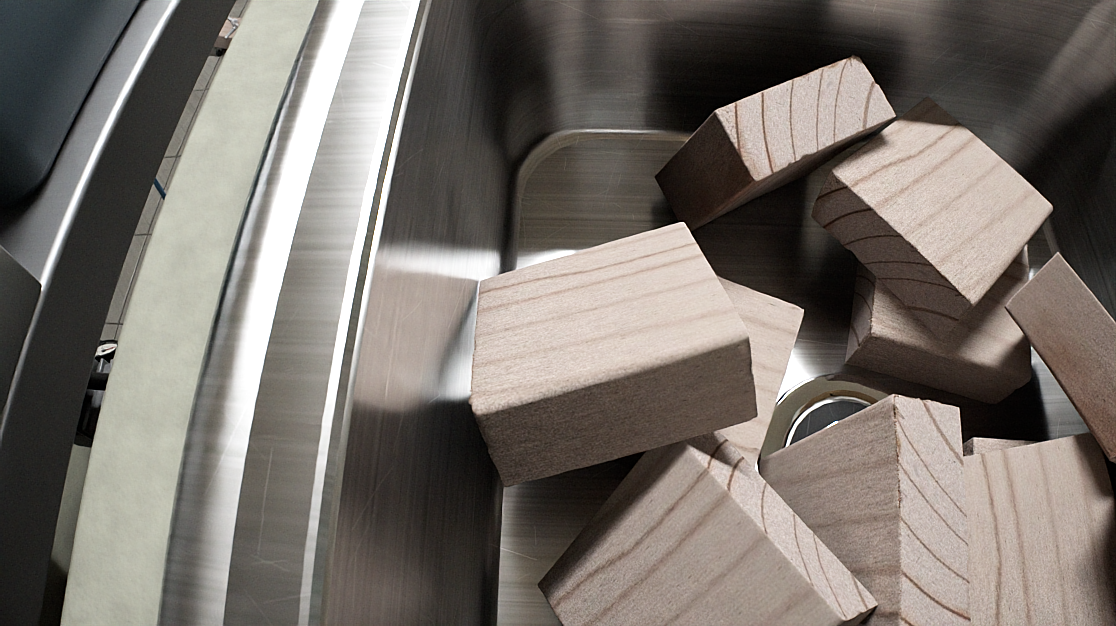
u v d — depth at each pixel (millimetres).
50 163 180
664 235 282
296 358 151
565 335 239
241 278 159
